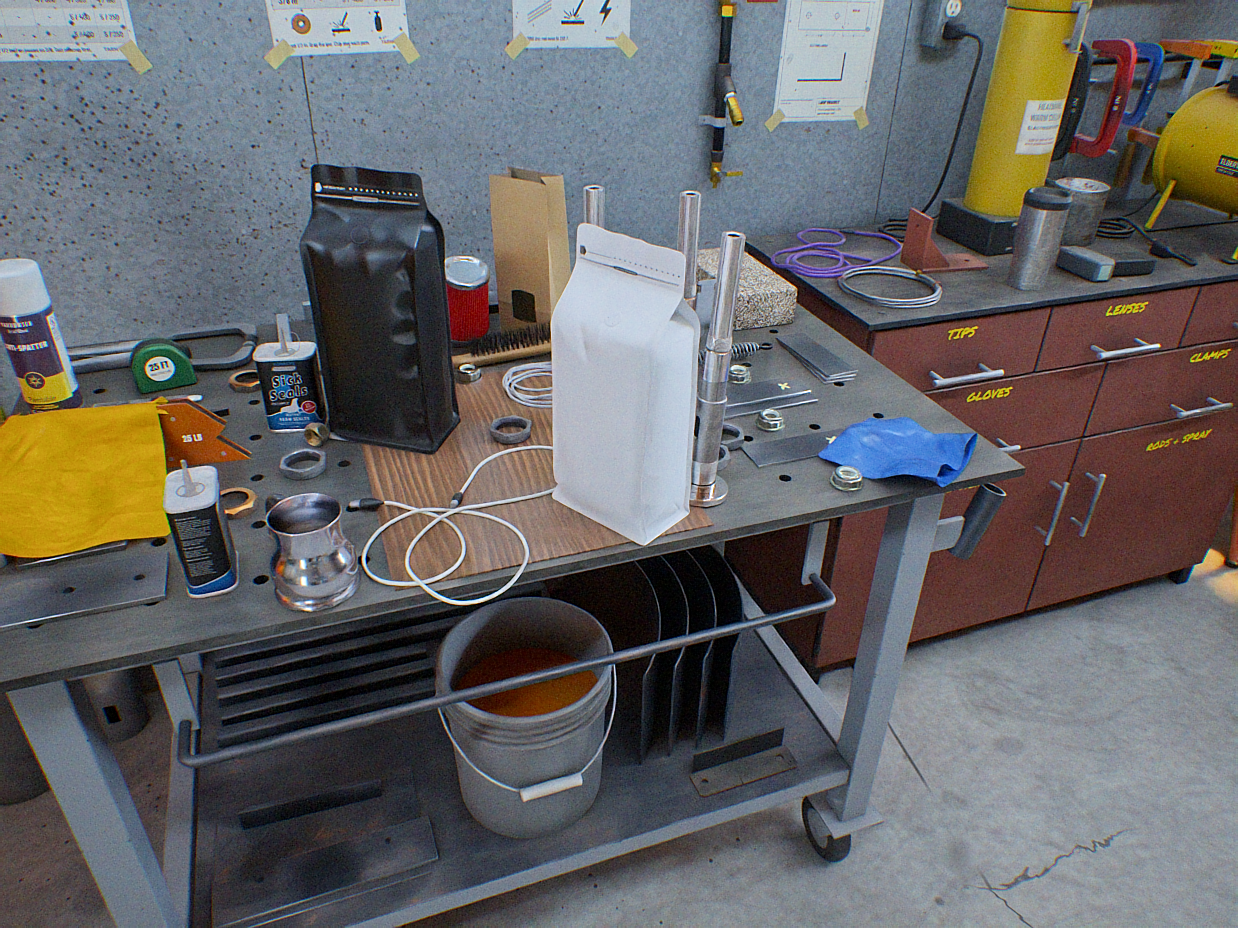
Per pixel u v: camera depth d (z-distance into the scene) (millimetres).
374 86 1526
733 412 1240
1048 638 2186
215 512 861
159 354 1241
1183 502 2155
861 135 1899
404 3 1480
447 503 1041
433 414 1130
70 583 900
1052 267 1799
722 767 1462
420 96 1560
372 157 1582
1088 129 2100
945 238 1945
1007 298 1647
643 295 887
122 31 1367
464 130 1613
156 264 1546
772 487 1090
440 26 1516
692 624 1670
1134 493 2066
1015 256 1674
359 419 1137
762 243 1889
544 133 1666
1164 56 1907
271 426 1171
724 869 1641
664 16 1636
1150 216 2012
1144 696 2029
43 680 808
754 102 1779
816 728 1543
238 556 953
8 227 1443
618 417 915
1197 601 2317
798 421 1232
